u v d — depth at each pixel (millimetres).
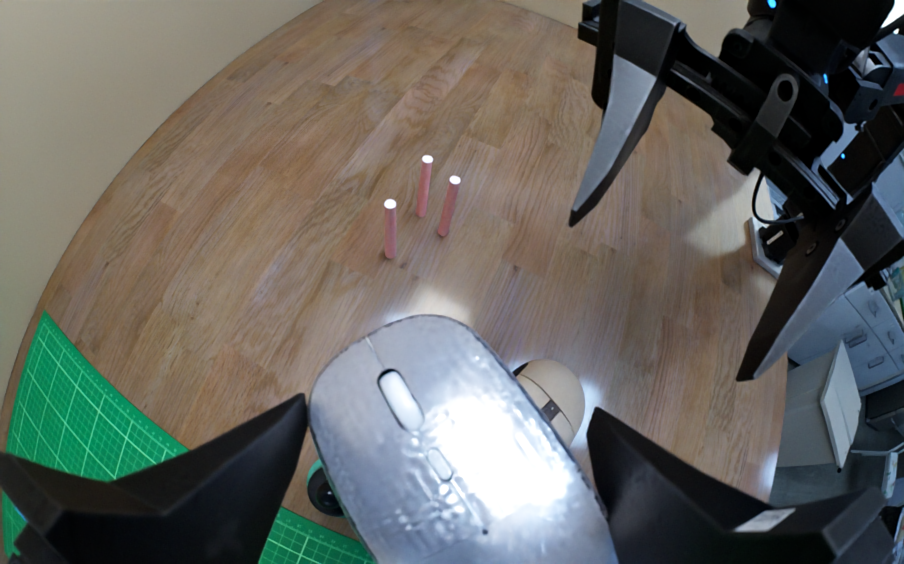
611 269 363
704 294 367
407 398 84
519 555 65
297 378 284
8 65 96
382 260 337
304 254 330
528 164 409
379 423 83
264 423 73
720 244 406
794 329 63
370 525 72
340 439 83
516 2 615
